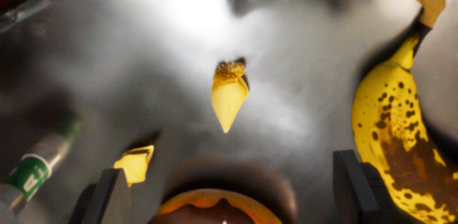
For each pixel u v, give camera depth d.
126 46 0.276
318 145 0.288
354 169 0.159
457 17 0.235
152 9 0.261
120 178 0.172
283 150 0.294
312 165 0.296
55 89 0.301
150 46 0.273
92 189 0.169
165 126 0.300
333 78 0.264
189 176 0.318
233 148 0.300
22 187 0.292
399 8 0.238
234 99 0.268
